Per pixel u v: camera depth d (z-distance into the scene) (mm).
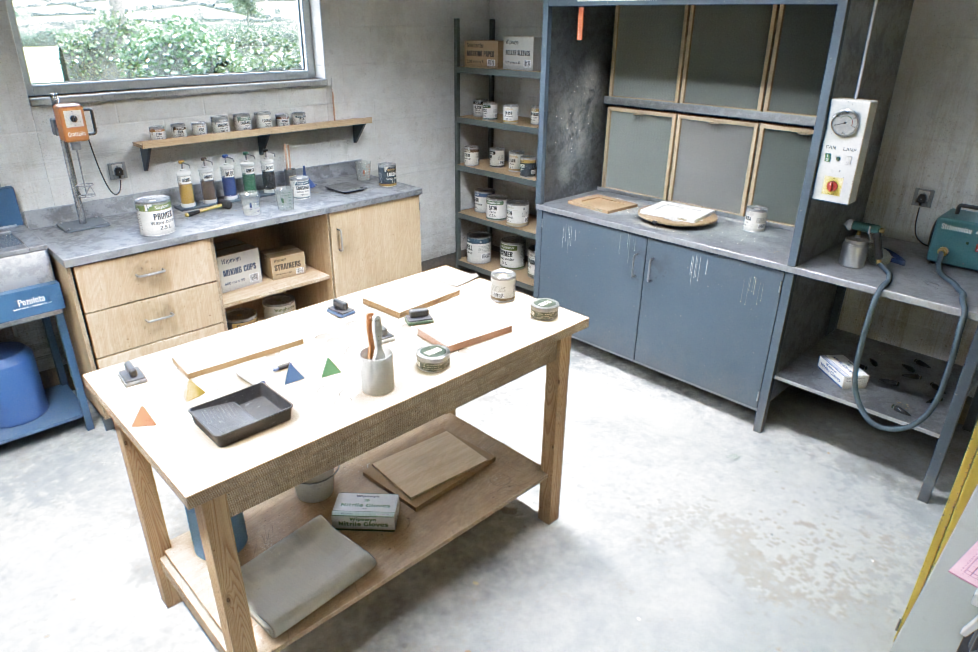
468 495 2421
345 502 2278
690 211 3500
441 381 1880
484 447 2697
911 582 2347
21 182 3099
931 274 2798
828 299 3471
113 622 2166
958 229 2806
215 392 1811
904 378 3081
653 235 3332
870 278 2744
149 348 3151
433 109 4681
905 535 2570
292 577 2012
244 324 3656
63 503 2707
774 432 3236
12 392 2990
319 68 4047
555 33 3502
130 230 3162
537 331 2189
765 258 2969
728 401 3504
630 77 3821
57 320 2952
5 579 2324
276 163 3981
